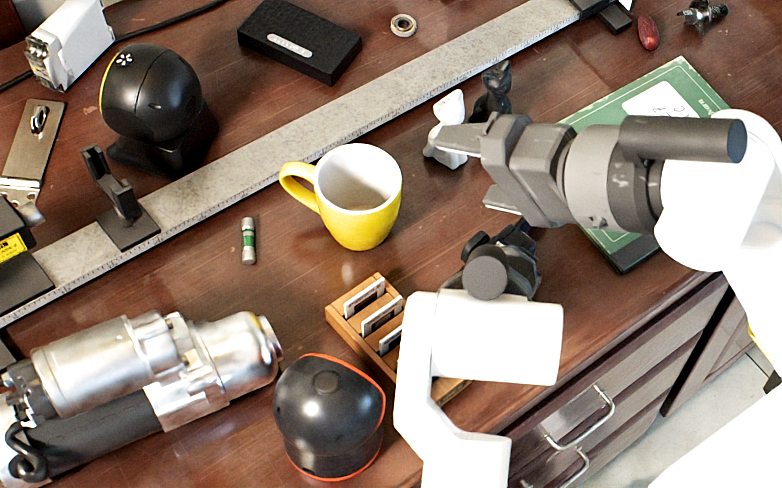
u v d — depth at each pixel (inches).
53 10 51.20
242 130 50.00
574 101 55.33
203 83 50.66
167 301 45.41
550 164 35.26
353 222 45.27
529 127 36.35
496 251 34.82
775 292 36.30
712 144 31.84
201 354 40.63
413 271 48.75
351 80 52.70
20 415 37.20
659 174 33.83
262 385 43.09
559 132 35.70
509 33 54.97
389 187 47.86
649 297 51.03
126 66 43.76
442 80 52.64
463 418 46.11
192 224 46.63
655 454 83.58
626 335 54.47
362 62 53.34
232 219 47.83
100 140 48.08
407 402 32.58
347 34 52.77
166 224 45.82
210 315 45.57
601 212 34.81
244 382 42.17
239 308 46.01
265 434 43.82
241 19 52.82
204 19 52.31
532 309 33.89
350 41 52.63
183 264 46.33
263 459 43.34
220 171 47.56
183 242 46.79
